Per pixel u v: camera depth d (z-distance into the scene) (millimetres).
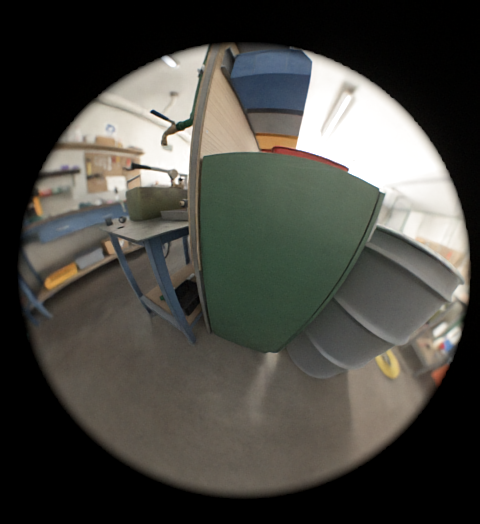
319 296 278
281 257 262
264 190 198
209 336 668
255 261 291
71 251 518
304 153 158
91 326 387
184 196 584
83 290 570
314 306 301
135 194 322
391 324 166
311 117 708
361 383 342
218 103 119
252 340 532
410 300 119
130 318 597
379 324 198
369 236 160
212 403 333
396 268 152
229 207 239
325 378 437
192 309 575
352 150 978
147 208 391
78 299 468
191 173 215
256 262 292
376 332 200
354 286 284
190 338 545
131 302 715
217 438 190
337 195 152
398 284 150
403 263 132
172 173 444
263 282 317
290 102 127
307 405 323
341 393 334
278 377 480
